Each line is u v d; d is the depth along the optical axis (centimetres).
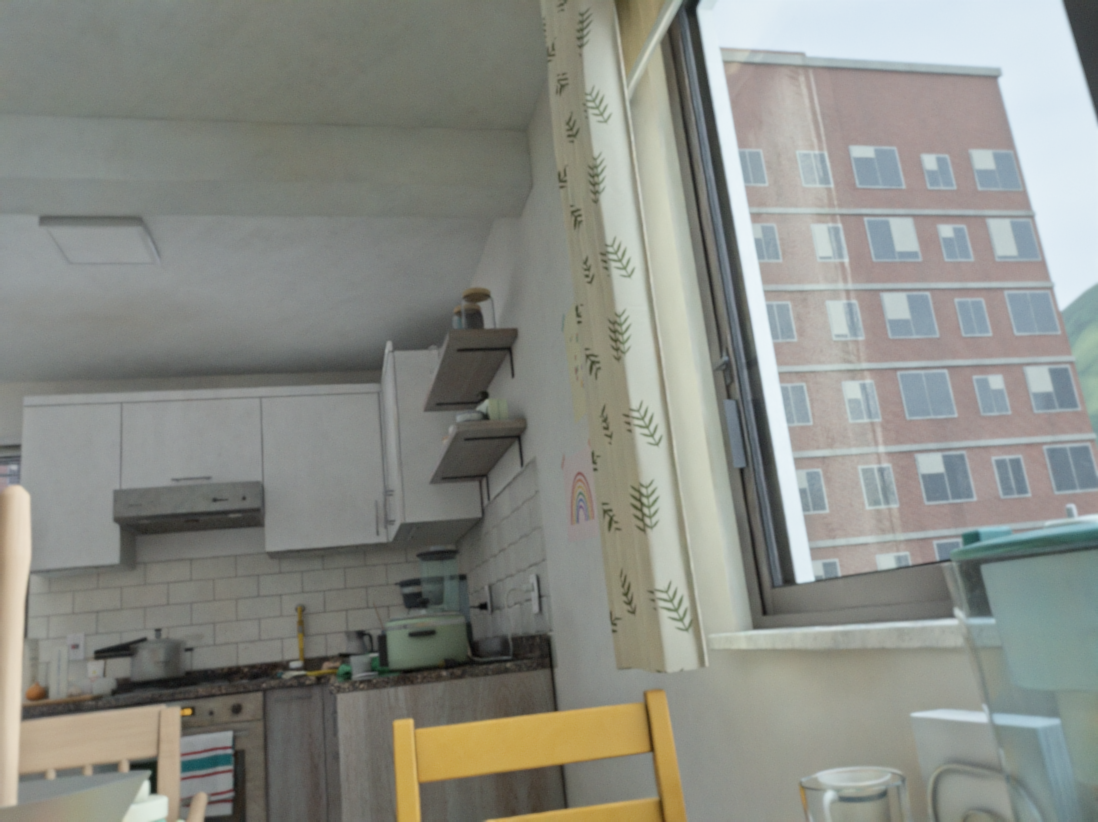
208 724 342.0
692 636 118.9
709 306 147.0
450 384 323.4
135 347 391.0
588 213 142.7
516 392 285.2
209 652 406.5
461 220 305.7
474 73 227.1
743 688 134.2
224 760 334.2
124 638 400.3
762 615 133.7
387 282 350.7
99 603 401.9
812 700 114.8
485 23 209.0
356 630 402.6
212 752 334.2
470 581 400.6
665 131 158.1
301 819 344.2
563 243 222.2
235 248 308.3
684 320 149.9
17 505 41.8
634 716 120.0
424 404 350.9
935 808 75.6
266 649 412.3
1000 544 54.2
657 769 117.1
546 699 249.2
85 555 374.8
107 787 39.0
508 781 241.2
